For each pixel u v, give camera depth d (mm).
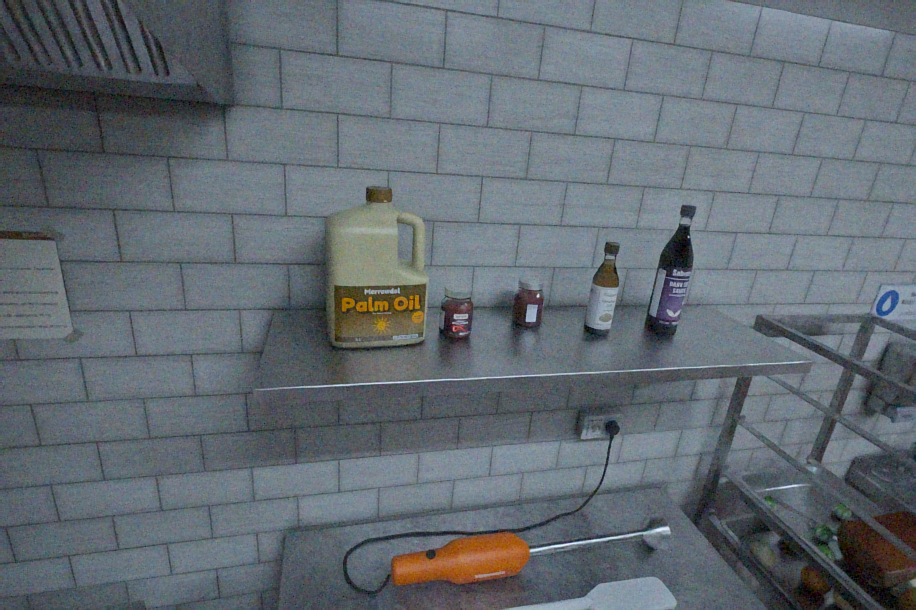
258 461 1174
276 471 1196
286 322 998
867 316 1389
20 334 948
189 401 1080
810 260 1384
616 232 1197
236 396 1103
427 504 1350
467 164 1049
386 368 857
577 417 1374
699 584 1218
